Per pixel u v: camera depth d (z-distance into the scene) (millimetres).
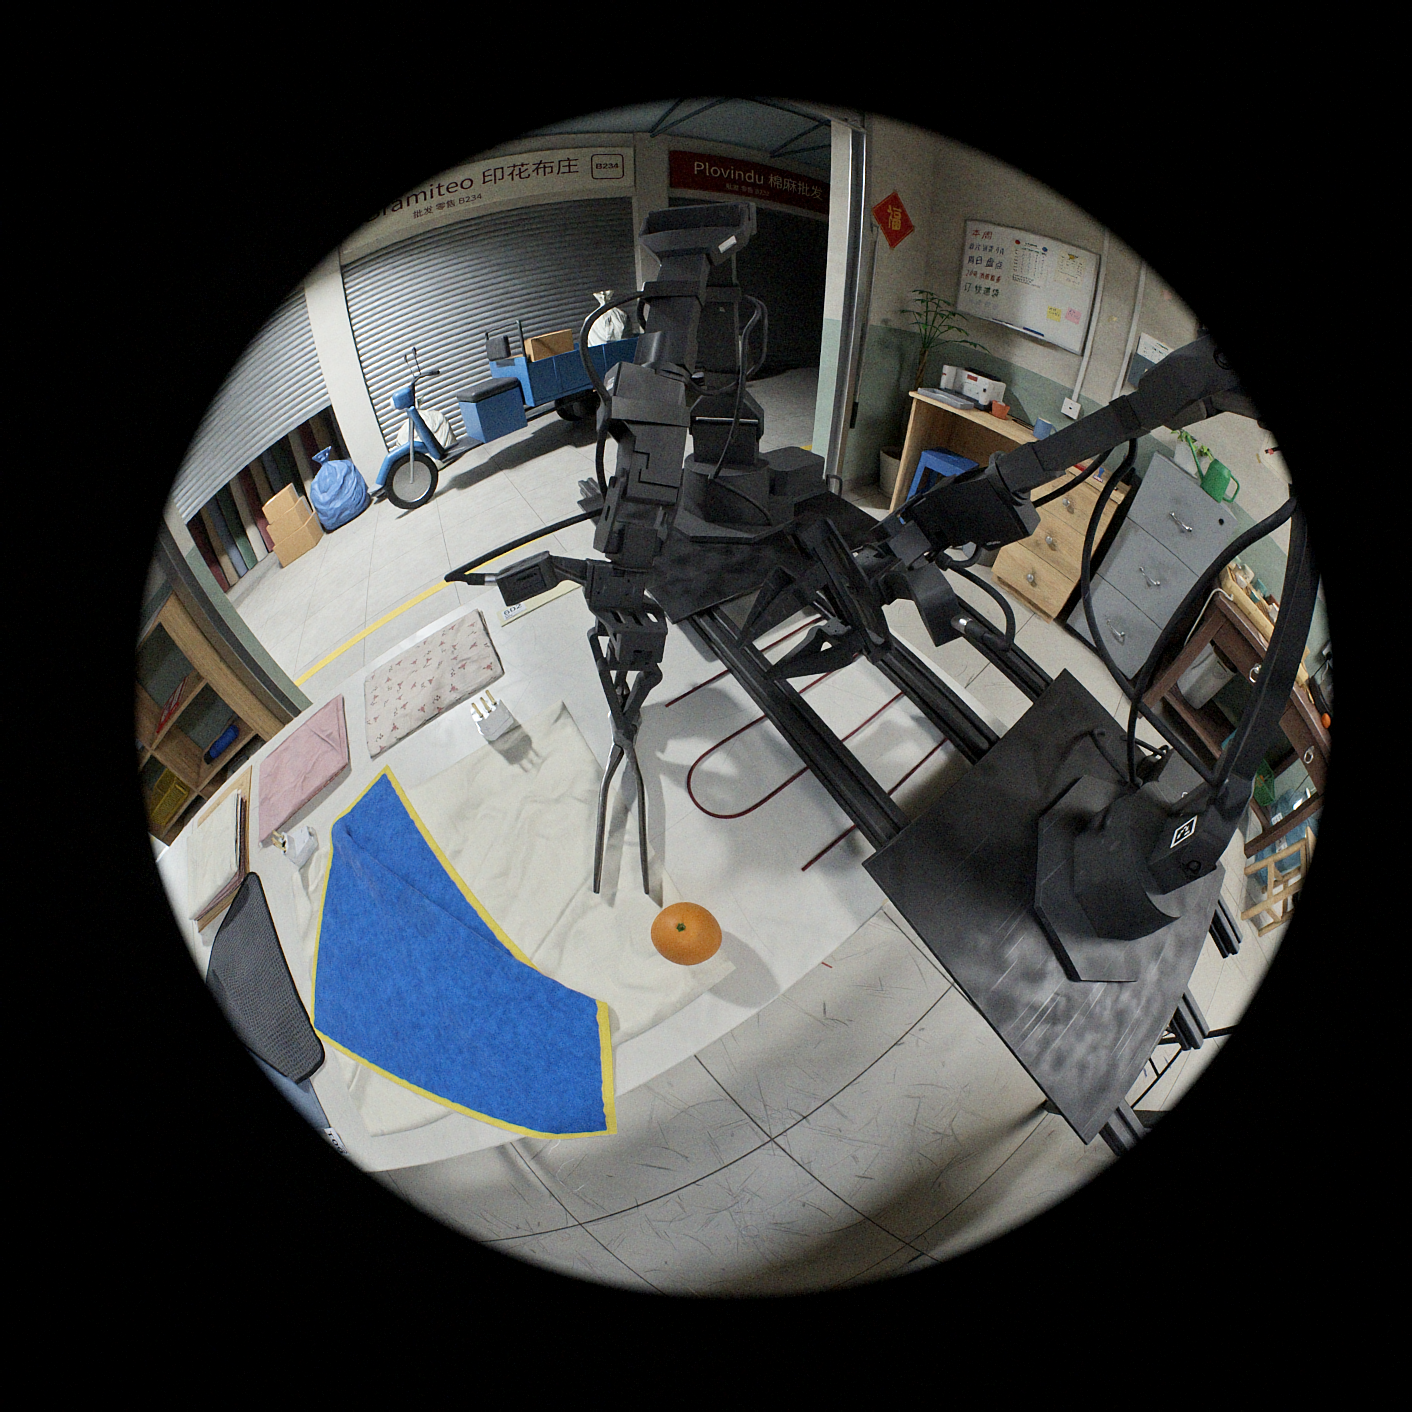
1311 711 446
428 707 421
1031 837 299
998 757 349
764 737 409
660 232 216
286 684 993
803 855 338
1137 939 215
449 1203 322
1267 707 100
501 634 500
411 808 346
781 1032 791
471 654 464
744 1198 493
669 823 356
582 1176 506
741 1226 429
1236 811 120
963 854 296
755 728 415
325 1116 111
